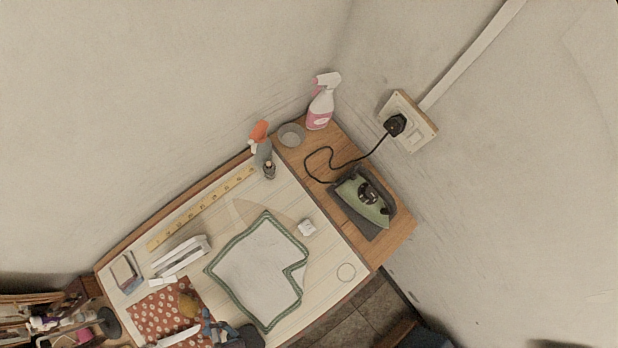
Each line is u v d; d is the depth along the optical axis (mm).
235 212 622
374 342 1197
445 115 391
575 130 130
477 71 267
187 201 615
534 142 224
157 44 225
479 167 375
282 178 670
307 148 722
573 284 158
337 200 658
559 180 191
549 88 152
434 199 572
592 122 90
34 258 231
